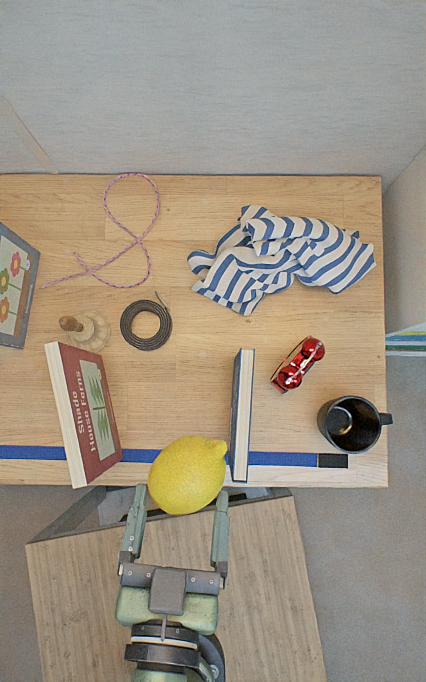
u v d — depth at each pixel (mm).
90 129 774
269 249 814
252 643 948
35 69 628
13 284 816
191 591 451
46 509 1649
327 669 1597
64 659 948
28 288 879
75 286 907
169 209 919
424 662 1597
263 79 645
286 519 970
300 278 871
